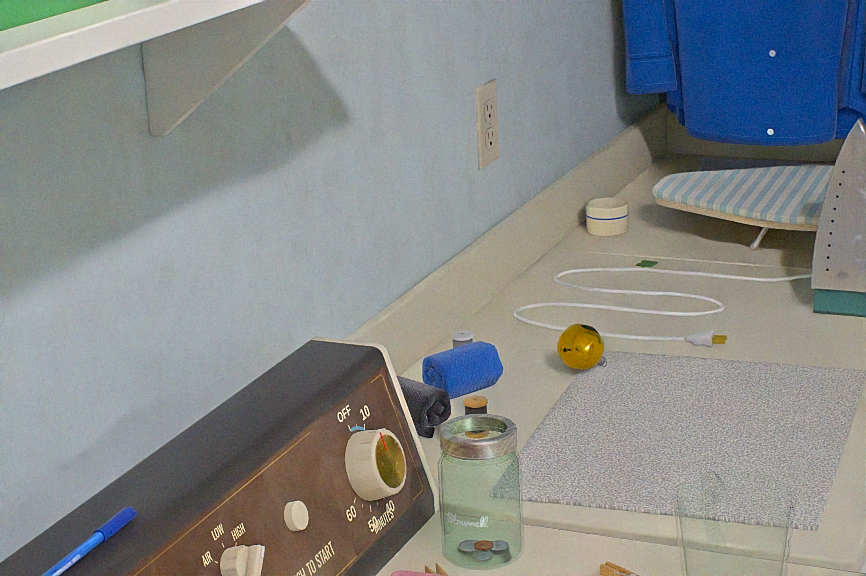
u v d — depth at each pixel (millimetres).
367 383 1699
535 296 2457
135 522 1382
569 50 2720
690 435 1957
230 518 1462
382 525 1667
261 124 1847
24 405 1508
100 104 1575
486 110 2409
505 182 2515
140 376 1672
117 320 1628
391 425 1723
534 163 2618
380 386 1721
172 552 1388
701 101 2795
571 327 2145
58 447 1559
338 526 1602
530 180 2608
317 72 1954
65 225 1541
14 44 986
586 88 2810
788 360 2173
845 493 1805
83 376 1585
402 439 1736
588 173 2798
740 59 2758
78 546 1327
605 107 2908
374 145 2105
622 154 2955
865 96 2715
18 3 1045
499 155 2484
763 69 2750
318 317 2006
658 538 1739
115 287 1621
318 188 1980
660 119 3145
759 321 2314
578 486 1841
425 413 1979
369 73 2076
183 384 1746
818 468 1854
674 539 1733
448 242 2340
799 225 2512
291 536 1534
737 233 2698
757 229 2713
